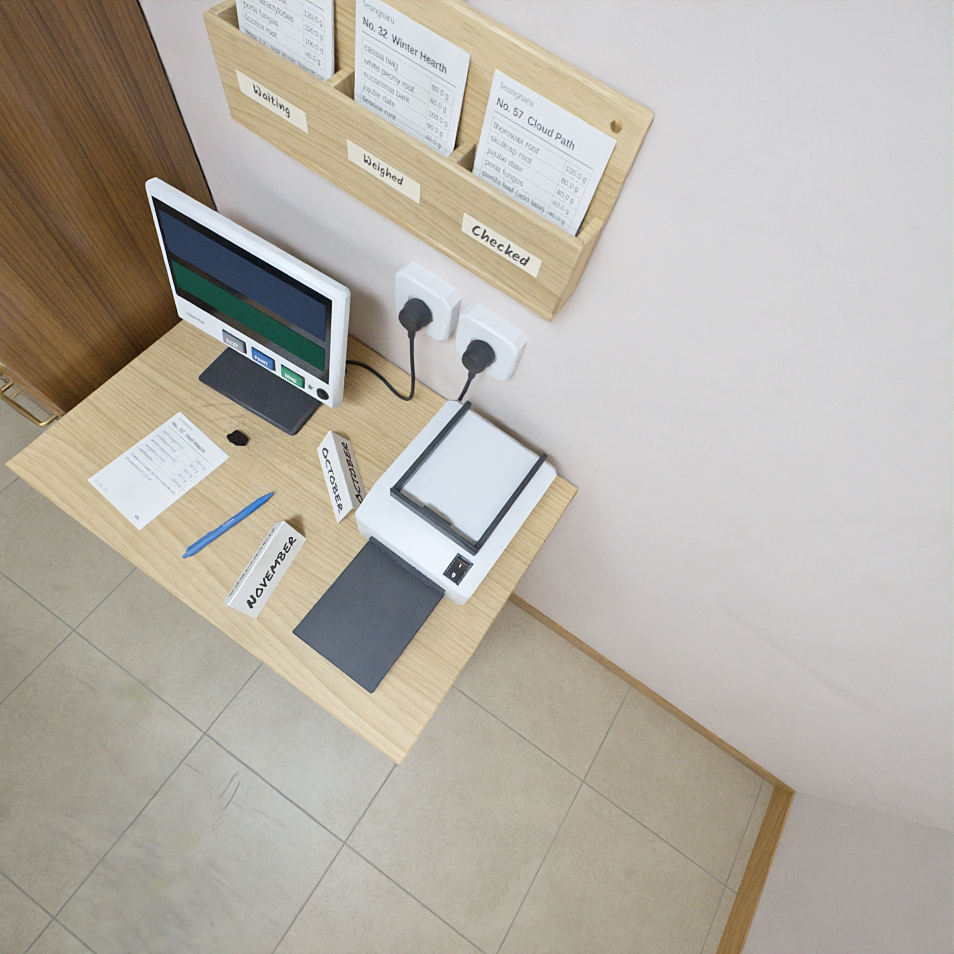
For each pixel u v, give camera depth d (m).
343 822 1.334
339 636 0.654
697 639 1.026
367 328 0.826
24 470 0.712
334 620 0.660
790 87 0.312
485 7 0.374
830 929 1.133
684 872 1.402
